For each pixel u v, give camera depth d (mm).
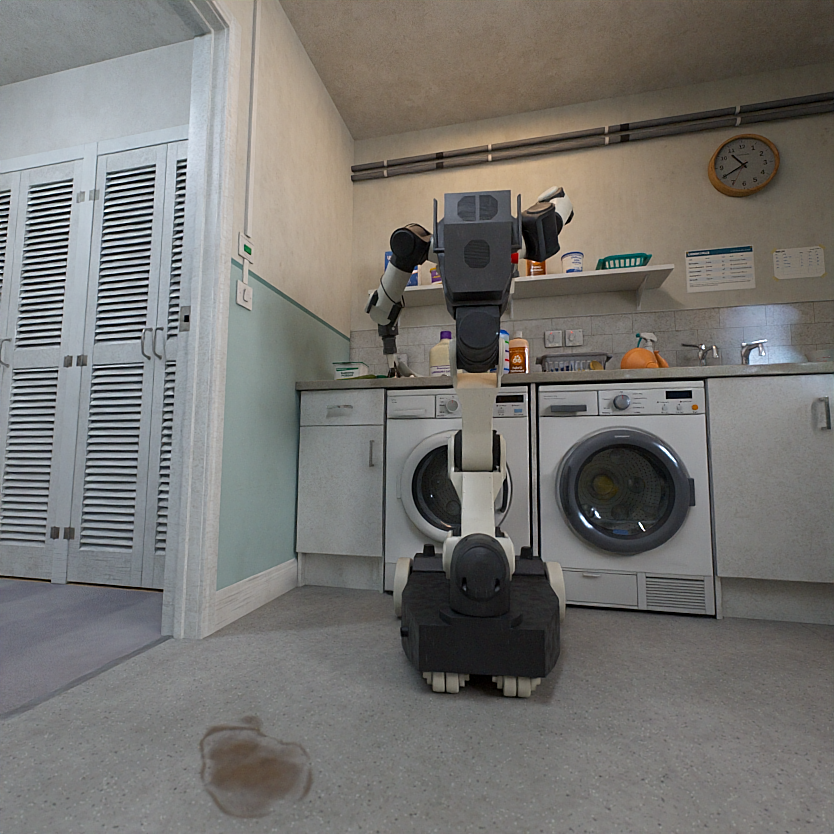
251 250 1654
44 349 2100
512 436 1763
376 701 1024
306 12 1939
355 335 2597
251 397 1663
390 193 2636
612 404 1683
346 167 2594
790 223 2140
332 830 668
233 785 759
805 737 899
